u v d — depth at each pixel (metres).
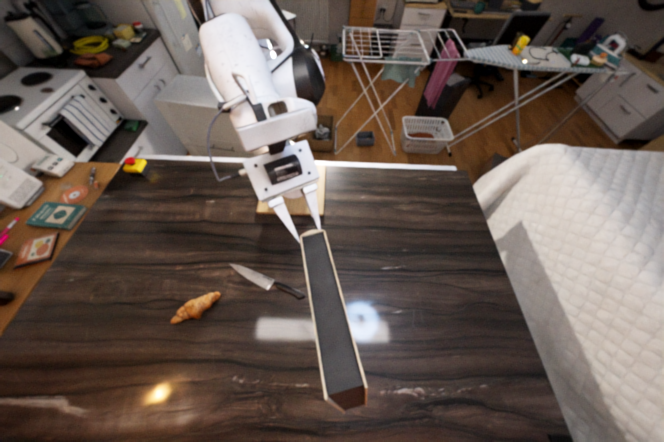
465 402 0.649
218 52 0.297
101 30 1.624
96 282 0.796
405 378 0.675
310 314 0.761
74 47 1.538
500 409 0.643
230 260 0.852
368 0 2.705
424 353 0.711
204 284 0.803
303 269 0.842
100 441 0.586
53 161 1.122
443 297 0.803
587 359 0.818
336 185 1.058
